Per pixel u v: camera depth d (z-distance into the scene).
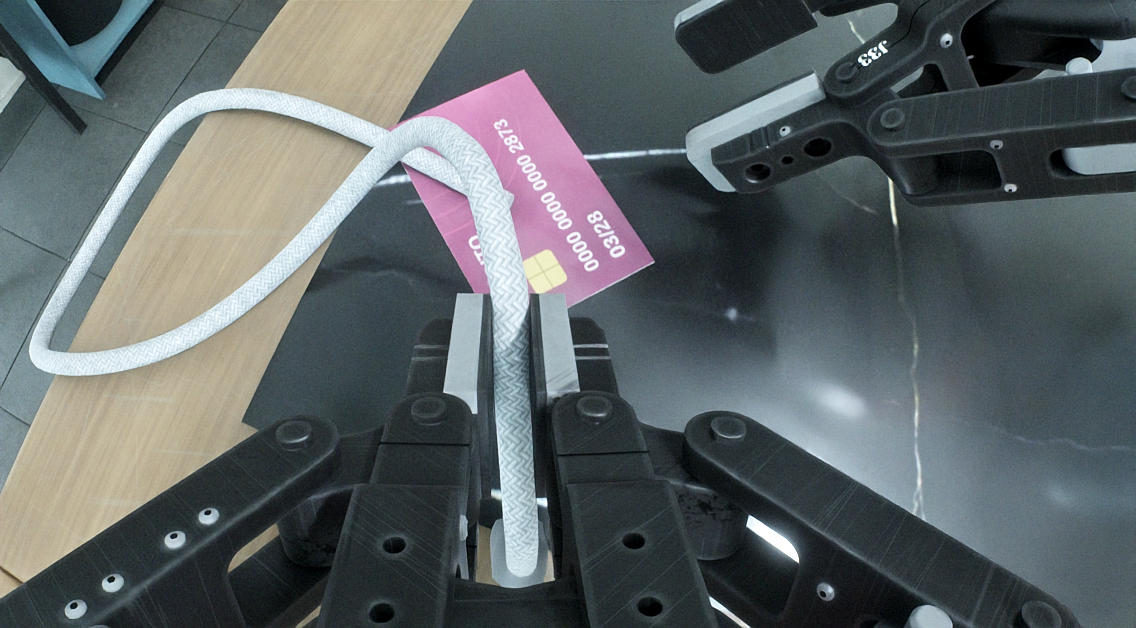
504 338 0.133
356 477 0.093
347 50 0.247
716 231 0.232
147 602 0.067
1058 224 0.249
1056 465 0.215
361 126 0.224
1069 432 0.219
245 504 0.080
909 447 0.213
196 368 0.202
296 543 0.093
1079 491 0.212
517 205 0.227
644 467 0.091
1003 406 0.220
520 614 0.070
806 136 0.156
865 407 0.216
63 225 1.160
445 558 0.069
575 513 0.076
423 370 0.118
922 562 0.076
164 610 0.069
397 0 0.257
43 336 0.212
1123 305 0.240
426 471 0.088
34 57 1.172
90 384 0.197
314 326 0.209
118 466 0.189
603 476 0.089
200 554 0.073
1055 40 0.130
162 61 1.300
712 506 0.096
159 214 0.218
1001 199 0.136
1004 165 0.126
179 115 0.233
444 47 0.248
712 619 0.063
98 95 1.243
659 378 0.213
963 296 0.233
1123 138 0.106
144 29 1.326
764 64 0.259
